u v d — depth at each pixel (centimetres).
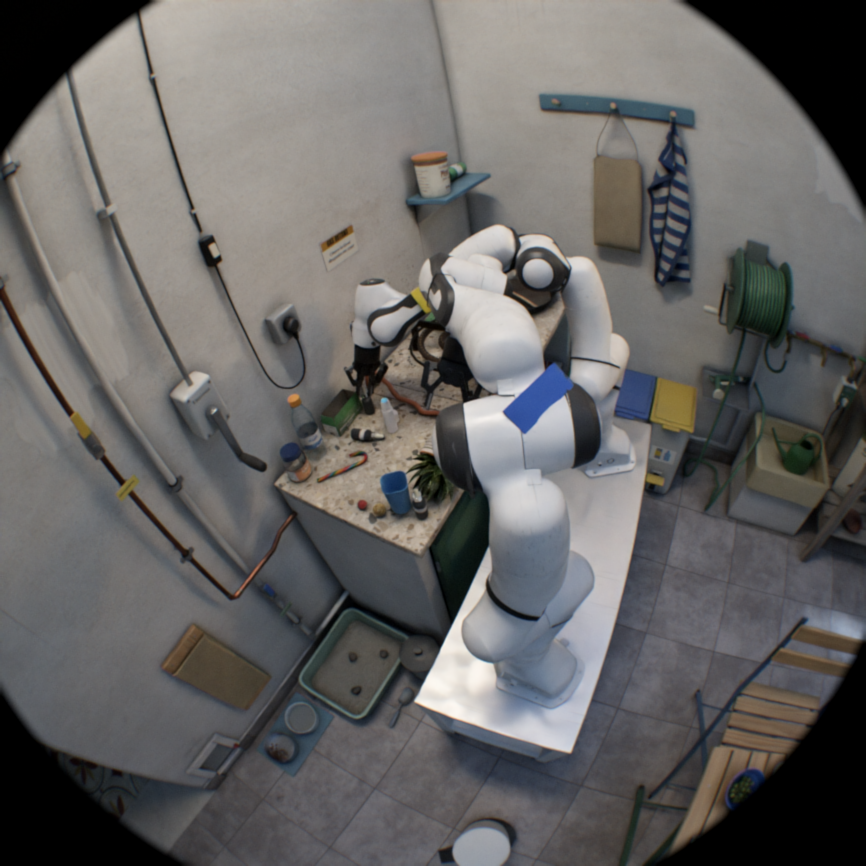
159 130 64.7
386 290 112.9
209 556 109.5
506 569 54.5
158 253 76.7
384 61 111.0
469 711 85.4
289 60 83.2
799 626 66.2
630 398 176.9
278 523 132.2
